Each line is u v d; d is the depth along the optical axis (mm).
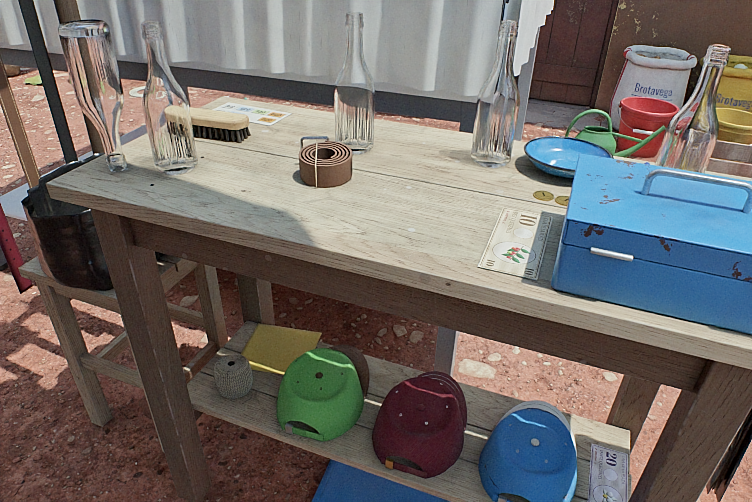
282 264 765
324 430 1039
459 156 896
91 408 1368
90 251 1028
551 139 898
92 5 1230
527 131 3258
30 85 3901
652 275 542
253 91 1224
